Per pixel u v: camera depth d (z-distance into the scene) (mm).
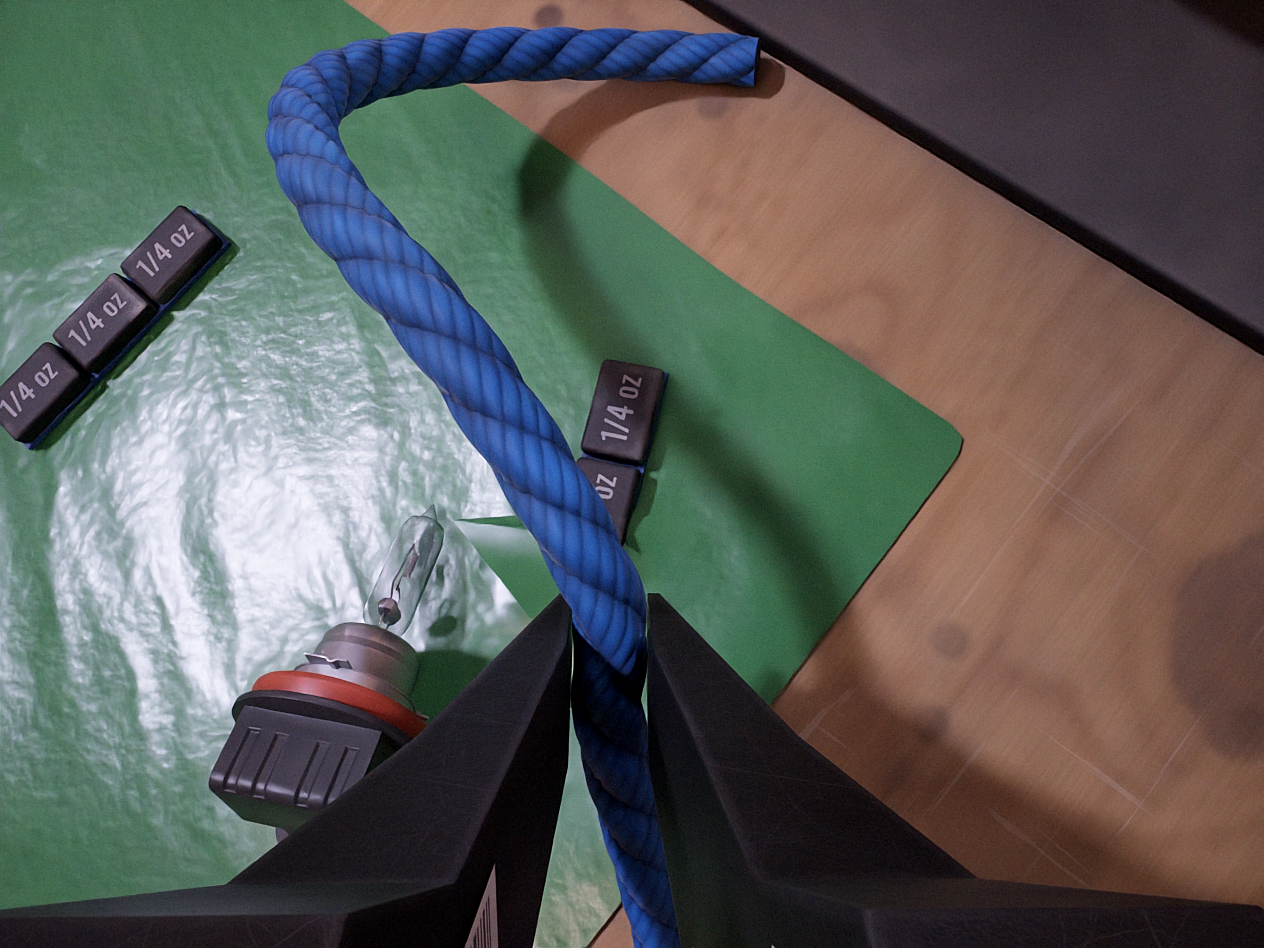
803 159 186
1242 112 171
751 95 191
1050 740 158
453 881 69
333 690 139
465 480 179
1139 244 168
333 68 140
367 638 151
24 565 185
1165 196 170
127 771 174
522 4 202
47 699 179
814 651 166
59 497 188
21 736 178
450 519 177
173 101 205
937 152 181
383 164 196
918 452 170
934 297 177
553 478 106
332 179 112
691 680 100
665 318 181
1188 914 50
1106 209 170
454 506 178
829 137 186
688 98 192
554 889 161
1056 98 176
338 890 63
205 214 198
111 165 203
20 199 204
